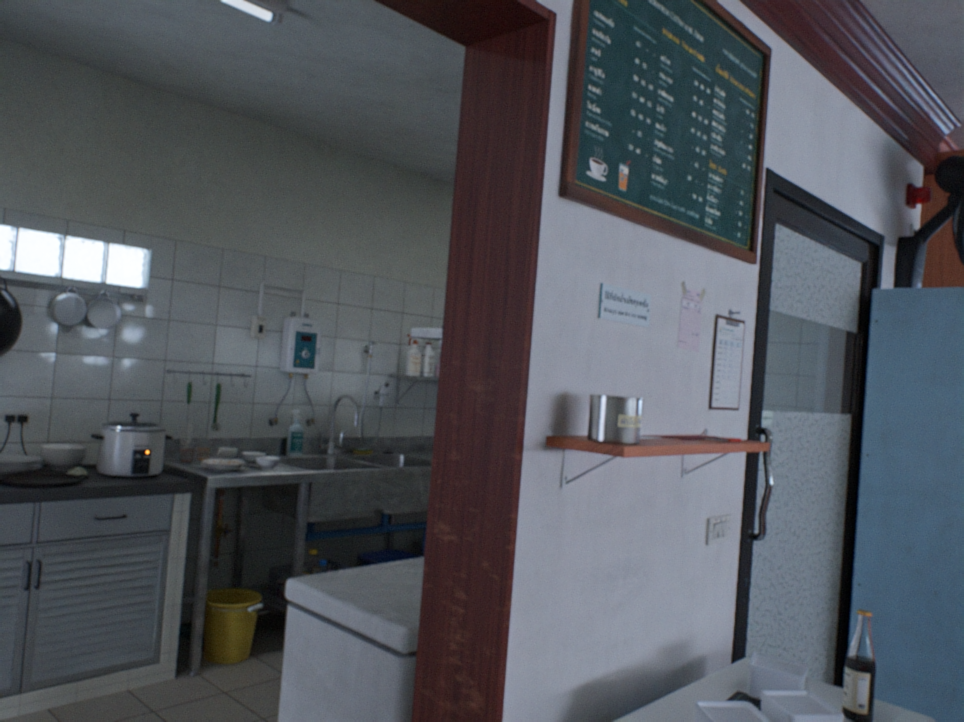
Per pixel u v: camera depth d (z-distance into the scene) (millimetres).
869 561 2691
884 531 2665
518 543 1461
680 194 1825
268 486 4050
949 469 2546
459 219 1582
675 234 1792
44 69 3396
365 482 3994
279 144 4248
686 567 1935
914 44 2681
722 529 2051
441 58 3122
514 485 1435
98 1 2847
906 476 2631
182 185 3864
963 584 2496
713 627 2054
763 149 2111
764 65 2110
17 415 3365
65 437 3519
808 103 2370
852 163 2666
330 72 3367
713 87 1919
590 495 1624
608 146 1606
